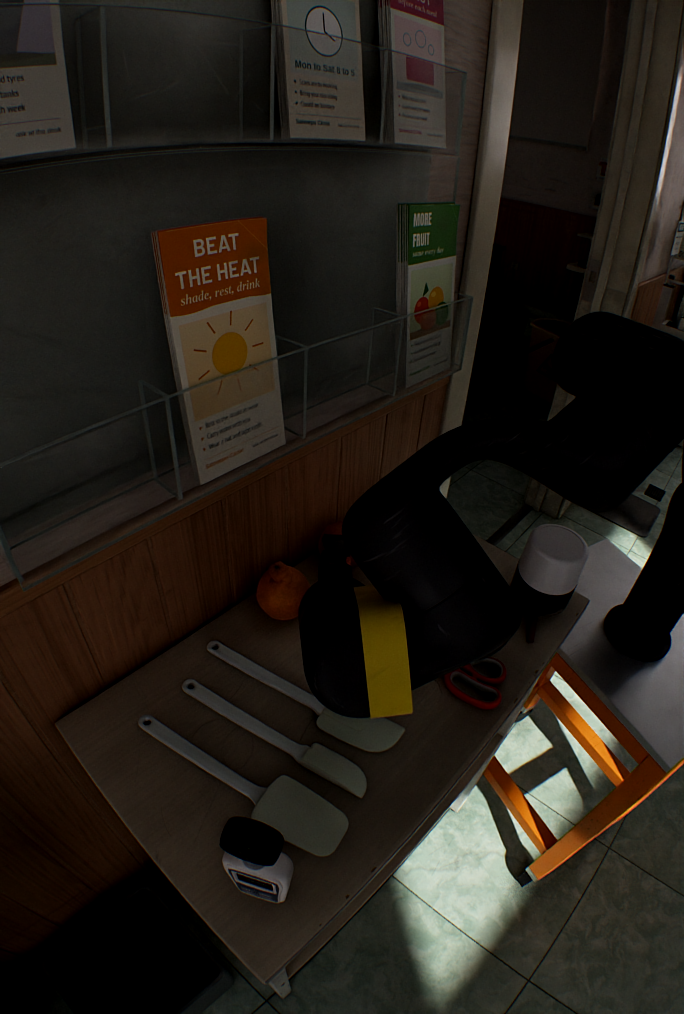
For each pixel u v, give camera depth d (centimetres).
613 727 73.0
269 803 47.7
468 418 285.8
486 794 124.0
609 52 296.7
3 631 45.6
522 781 126.5
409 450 88.9
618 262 155.1
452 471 33.9
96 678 57.9
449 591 32.7
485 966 89.7
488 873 107.3
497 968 89.1
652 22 108.0
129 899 80.0
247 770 52.0
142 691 59.0
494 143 66.1
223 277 39.4
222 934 38.5
